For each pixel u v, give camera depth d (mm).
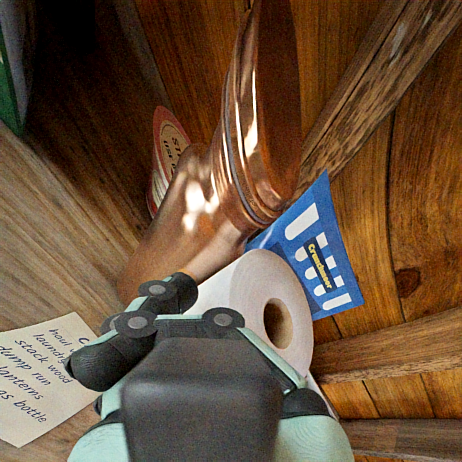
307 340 261
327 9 460
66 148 340
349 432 1012
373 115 361
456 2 333
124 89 392
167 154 342
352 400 960
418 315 621
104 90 377
